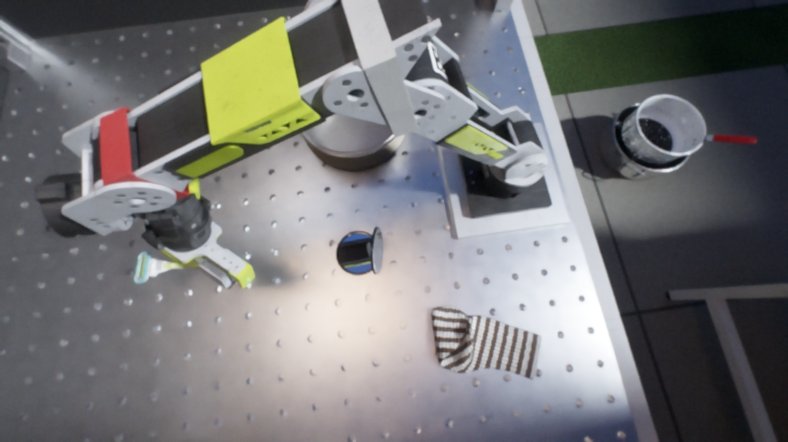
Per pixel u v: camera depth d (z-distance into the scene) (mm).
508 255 573
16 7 638
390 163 621
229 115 226
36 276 573
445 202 599
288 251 579
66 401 520
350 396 517
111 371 531
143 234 361
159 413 514
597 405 510
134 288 565
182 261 392
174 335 544
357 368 528
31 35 697
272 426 508
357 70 197
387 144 561
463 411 510
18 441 506
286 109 212
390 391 518
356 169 607
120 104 662
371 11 201
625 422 503
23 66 678
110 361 535
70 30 699
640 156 1453
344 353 534
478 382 525
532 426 503
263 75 222
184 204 332
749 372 1153
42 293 565
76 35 708
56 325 551
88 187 286
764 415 1118
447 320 535
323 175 616
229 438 504
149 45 699
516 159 439
